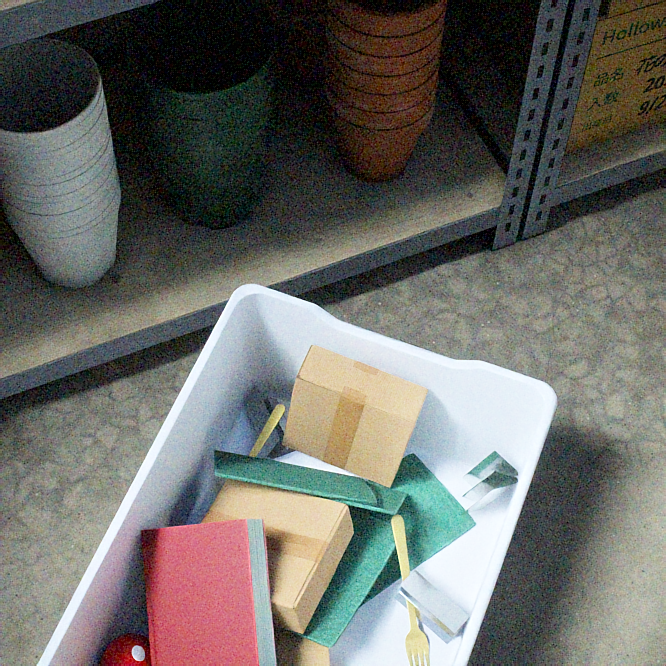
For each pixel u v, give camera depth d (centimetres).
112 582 135.5
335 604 143.9
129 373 169.4
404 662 147.0
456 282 177.7
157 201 172.7
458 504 157.7
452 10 193.7
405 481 159.5
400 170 174.3
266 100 152.3
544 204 176.0
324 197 173.1
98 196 150.1
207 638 134.5
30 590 152.4
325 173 175.5
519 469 154.8
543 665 147.5
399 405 146.8
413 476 159.9
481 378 144.7
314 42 174.6
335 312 174.9
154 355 170.9
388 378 148.8
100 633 136.9
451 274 178.5
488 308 175.3
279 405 159.6
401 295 176.5
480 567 153.6
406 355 146.5
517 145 161.8
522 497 134.4
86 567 154.1
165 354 171.0
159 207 172.1
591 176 175.8
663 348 171.8
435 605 145.6
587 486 160.4
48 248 154.6
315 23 171.7
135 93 152.7
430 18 148.2
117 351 162.6
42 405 166.6
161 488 142.0
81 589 128.3
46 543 155.8
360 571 147.4
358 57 151.8
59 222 149.8
